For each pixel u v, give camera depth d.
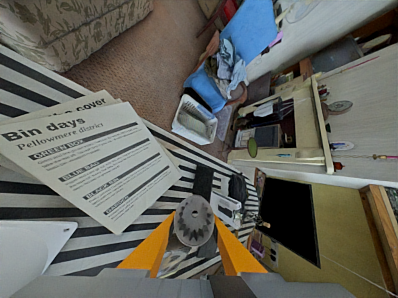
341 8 1.271
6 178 0.100
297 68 1.923
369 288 0.693
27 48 0.427
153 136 0.199
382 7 1.189
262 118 1.915
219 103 1.159
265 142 1.316
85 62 0.641
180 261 0.197
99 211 0.134
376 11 1.221
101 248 0.141
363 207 0.838
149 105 0.893
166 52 1.047
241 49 1.077
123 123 0.159
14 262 0.083
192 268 0.240
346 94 0.966
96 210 0.133
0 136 0.094
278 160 1.109
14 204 0.102
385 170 0.644
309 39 1.577
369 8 1.217
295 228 0.812
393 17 1.207
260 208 1.062
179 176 0.221
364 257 0.750
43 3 0.374
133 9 0.752
